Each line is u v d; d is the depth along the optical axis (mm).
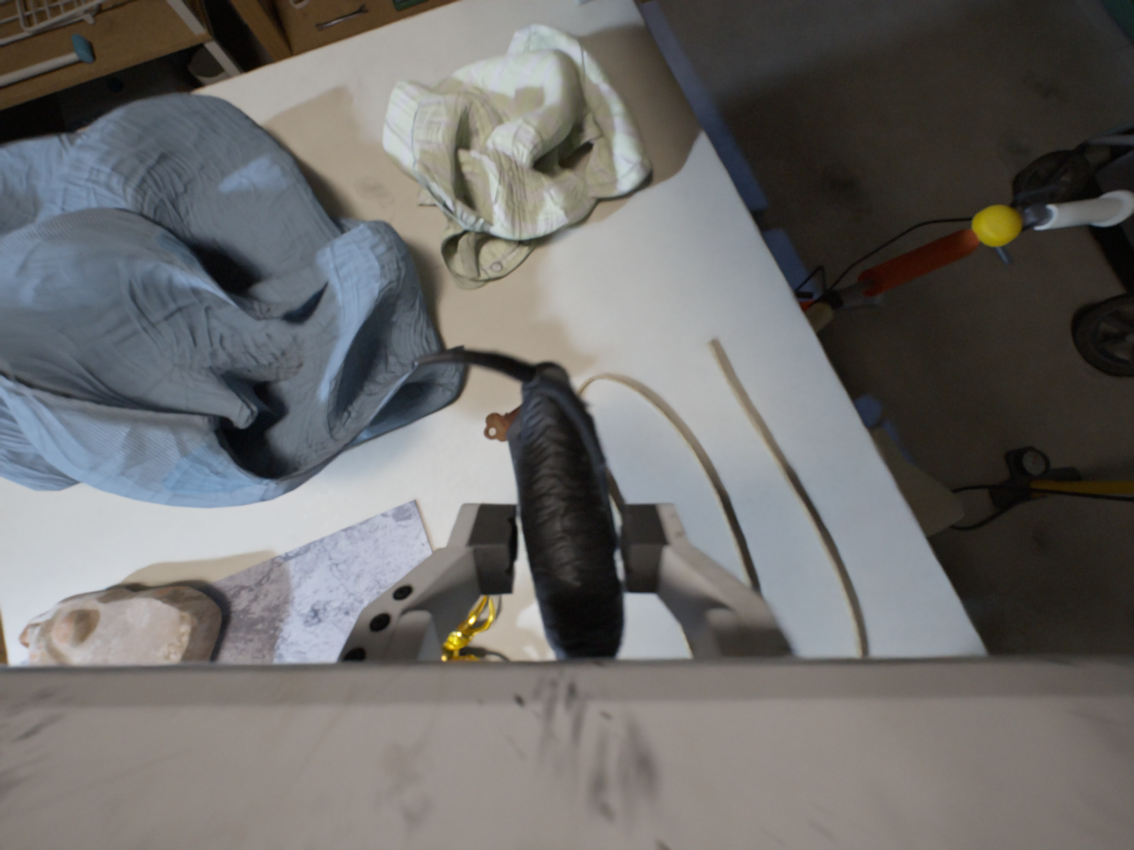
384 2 1188
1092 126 1302
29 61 1019
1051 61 1344
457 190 275
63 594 277
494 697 52
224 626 271
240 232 270
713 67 1353
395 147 309
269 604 273
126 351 223
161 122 274
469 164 260
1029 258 1227
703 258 314
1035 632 1051
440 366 274
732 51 1363
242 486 199
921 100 1324
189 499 203
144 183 259
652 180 326
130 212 228
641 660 58
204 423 211
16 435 223
